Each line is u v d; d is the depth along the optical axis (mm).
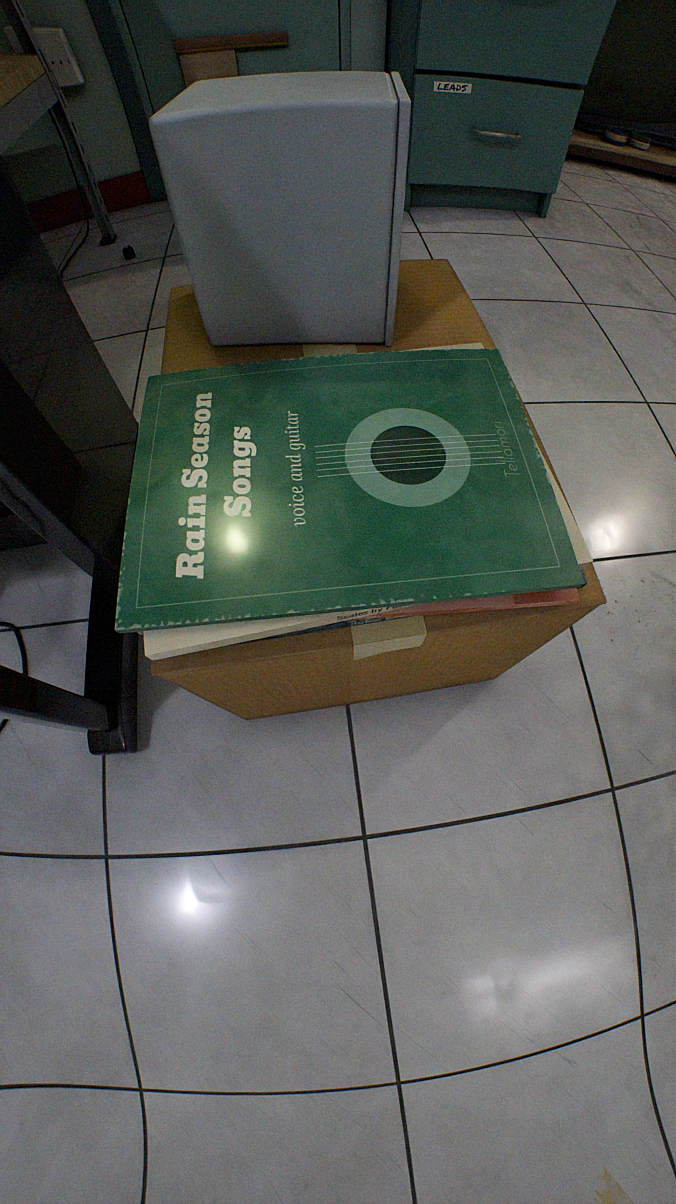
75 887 453
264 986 420
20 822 478
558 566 271
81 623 576
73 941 427
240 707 438
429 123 749
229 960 430
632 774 503
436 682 491
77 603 586
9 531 553
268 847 480
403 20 622
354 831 485
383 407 318
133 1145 334
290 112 203
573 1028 390
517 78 652
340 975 426
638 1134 336
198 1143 337
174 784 502
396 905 455
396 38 677
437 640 312
